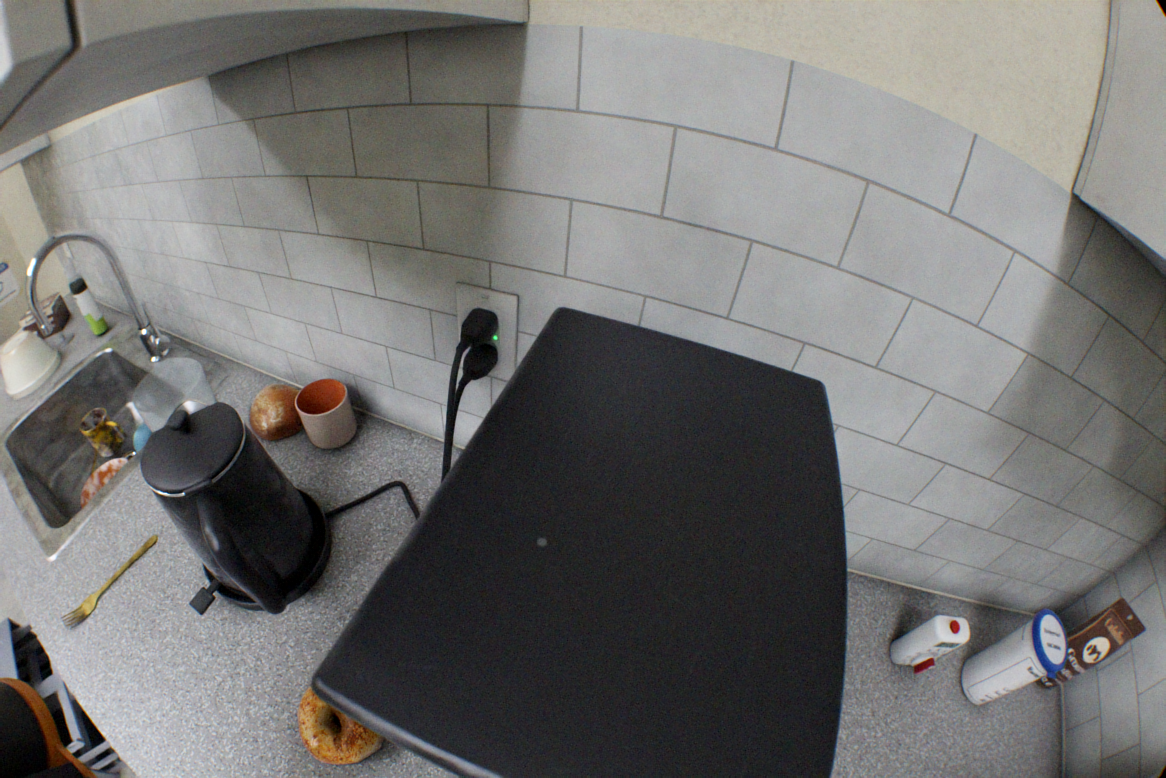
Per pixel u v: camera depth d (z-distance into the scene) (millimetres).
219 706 366
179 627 430
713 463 202
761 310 331
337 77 352
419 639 146
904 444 324
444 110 339
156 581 472
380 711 126
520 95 306
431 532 180
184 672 388
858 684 343
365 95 356
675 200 310
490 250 417
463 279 454
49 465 773
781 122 233
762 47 207
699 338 377
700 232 317
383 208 436
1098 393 156
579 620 150
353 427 656
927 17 126
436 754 116
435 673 137
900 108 178
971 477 293
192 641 419
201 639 423
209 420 390
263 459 422
